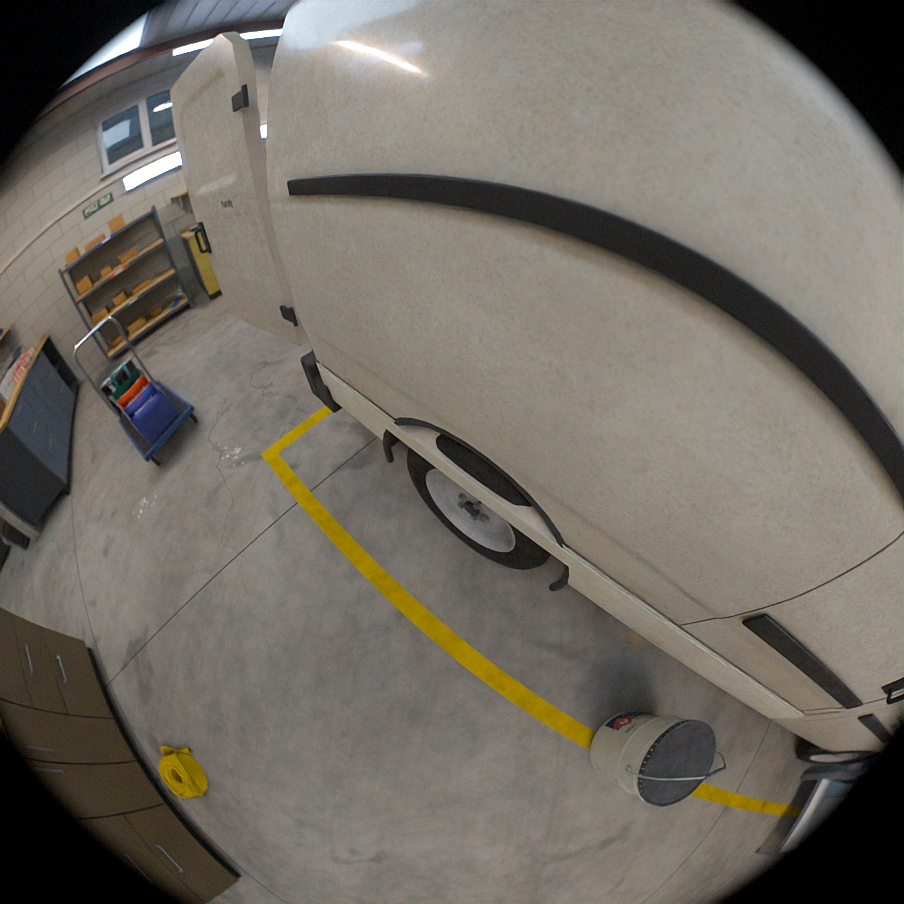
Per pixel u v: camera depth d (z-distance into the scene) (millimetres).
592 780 687
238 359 2088
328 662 999
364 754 782
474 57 179
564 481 568
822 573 217
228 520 1324
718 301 208
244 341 2237
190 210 2218
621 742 657
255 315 1244
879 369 92
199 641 951
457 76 210
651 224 220
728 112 85
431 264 445
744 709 718
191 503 1356
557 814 601
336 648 1037
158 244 1939
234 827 403
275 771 667
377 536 1337
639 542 515
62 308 1421
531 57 152
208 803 448
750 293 178
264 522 1337
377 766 754
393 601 1170
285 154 465
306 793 629
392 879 374
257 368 2013
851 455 151
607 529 563
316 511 1391
